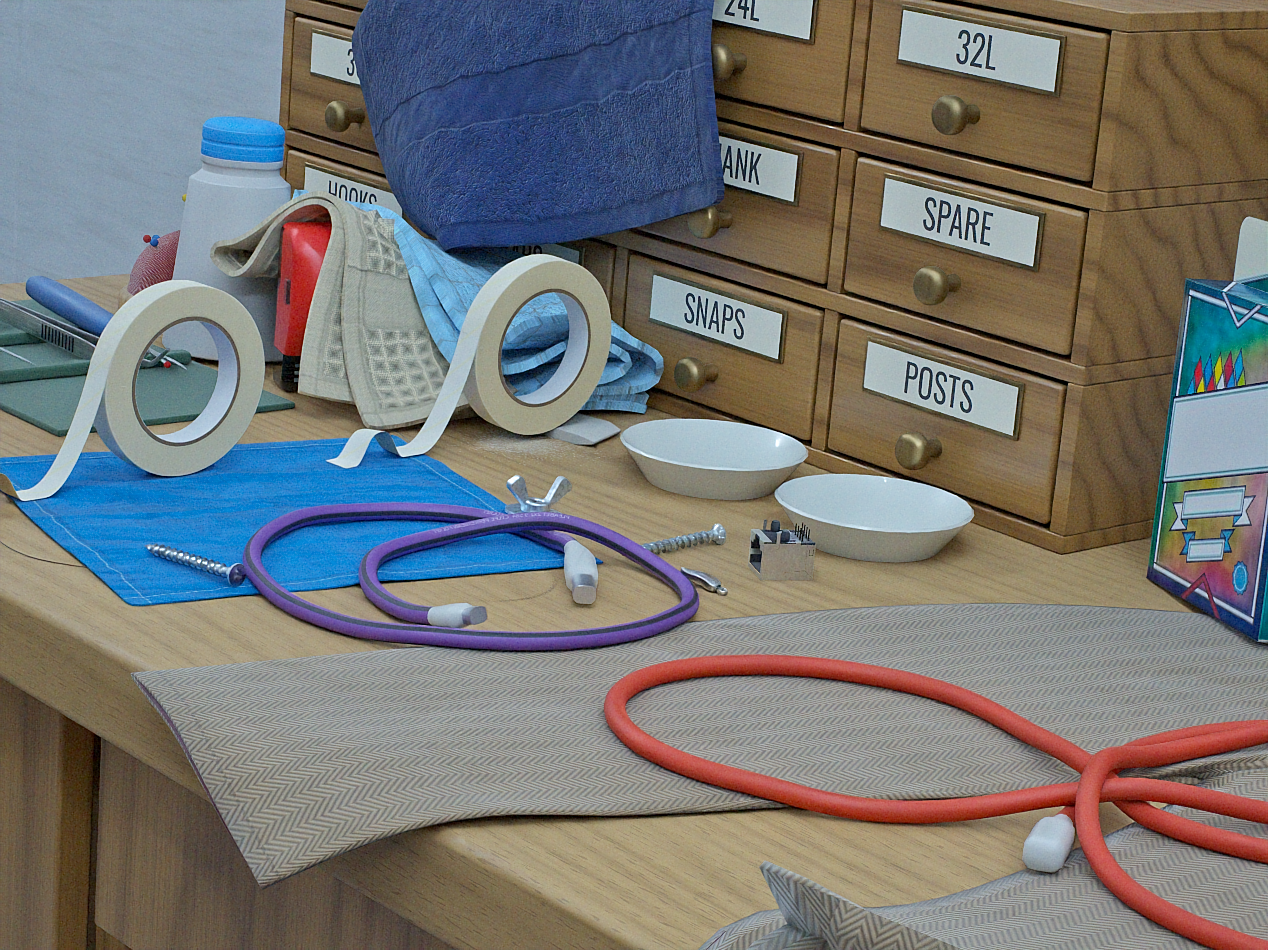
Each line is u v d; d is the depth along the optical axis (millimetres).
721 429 1294
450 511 1163
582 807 886
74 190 2136
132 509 1148
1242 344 1105
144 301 1168
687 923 819
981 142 1204
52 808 1088
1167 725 998
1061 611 1117
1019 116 1187
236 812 887
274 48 1929
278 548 1115
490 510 1188
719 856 867
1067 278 1178
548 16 1365
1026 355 1200
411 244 1347
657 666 993
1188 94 1177
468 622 1019
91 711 1011
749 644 1048
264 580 1058
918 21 1219
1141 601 1146
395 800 879
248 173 1377
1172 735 968
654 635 1050
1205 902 850
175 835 1026
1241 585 1099
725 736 953
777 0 1280
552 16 1364
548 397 1303
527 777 906
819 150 1274
